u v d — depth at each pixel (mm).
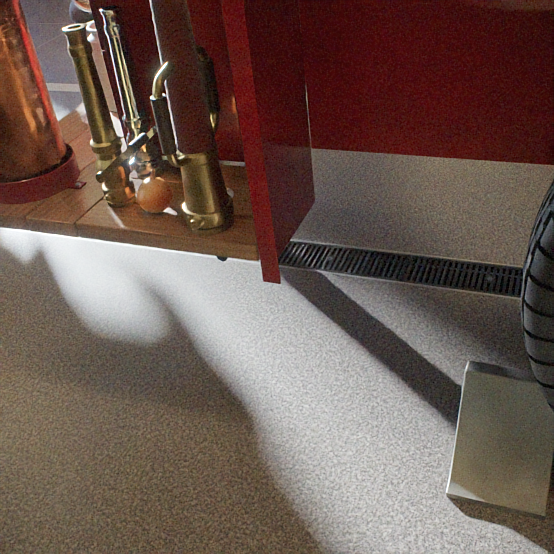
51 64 4226
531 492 1412
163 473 1588
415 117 1299
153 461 1620
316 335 1922
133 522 1489
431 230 2289
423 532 1396
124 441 1680
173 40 1084
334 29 1256
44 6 5496
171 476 1579
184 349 1933
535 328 1179
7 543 1480
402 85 1271
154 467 1605
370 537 1400
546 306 1141
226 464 1590
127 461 1628
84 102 1287
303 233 2358
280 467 1566
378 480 1510
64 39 4651
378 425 1636
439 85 1246
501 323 1881
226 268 2236
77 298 2189
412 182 2564
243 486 1535
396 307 1984
